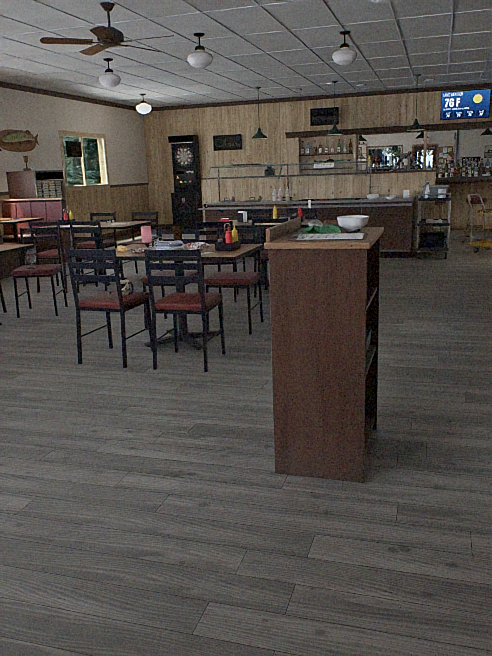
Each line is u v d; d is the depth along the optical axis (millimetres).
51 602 1992
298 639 1795
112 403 3717
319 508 2483
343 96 13437
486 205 10941
